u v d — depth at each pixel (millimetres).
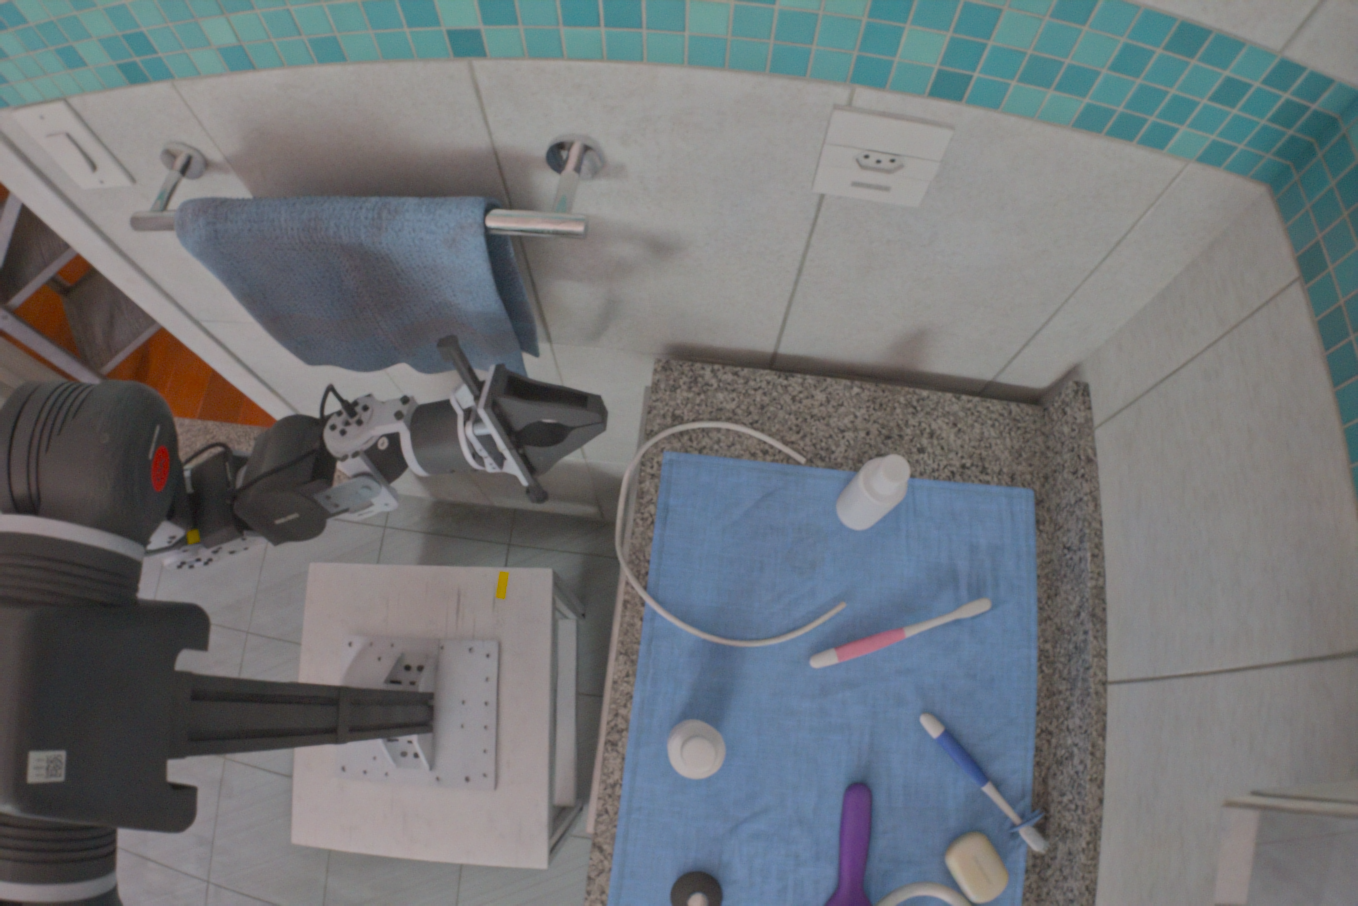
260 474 501
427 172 526
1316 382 344
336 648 1005
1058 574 642
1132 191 430
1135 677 512
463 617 1021
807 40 373
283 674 1442
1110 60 336
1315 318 347
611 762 606
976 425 709
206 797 1344
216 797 1345
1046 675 622
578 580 1513
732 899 562
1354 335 313
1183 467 485
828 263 585
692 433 709
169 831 350
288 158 513
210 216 469
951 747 592
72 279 1829
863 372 765
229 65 415
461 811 927
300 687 585
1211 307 457
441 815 925
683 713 619
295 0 364
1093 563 588
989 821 577
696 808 591
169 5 359
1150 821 448
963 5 329
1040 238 503
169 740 391
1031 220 485
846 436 706
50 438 321
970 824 577
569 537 1544
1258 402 401
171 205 579
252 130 480
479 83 433
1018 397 763
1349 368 316
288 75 426
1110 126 382
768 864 573
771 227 551
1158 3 289
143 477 355
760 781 598
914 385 778
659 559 667
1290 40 279
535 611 1024
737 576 660
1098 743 534
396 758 932
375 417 509
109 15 360
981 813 580
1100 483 612
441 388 954
